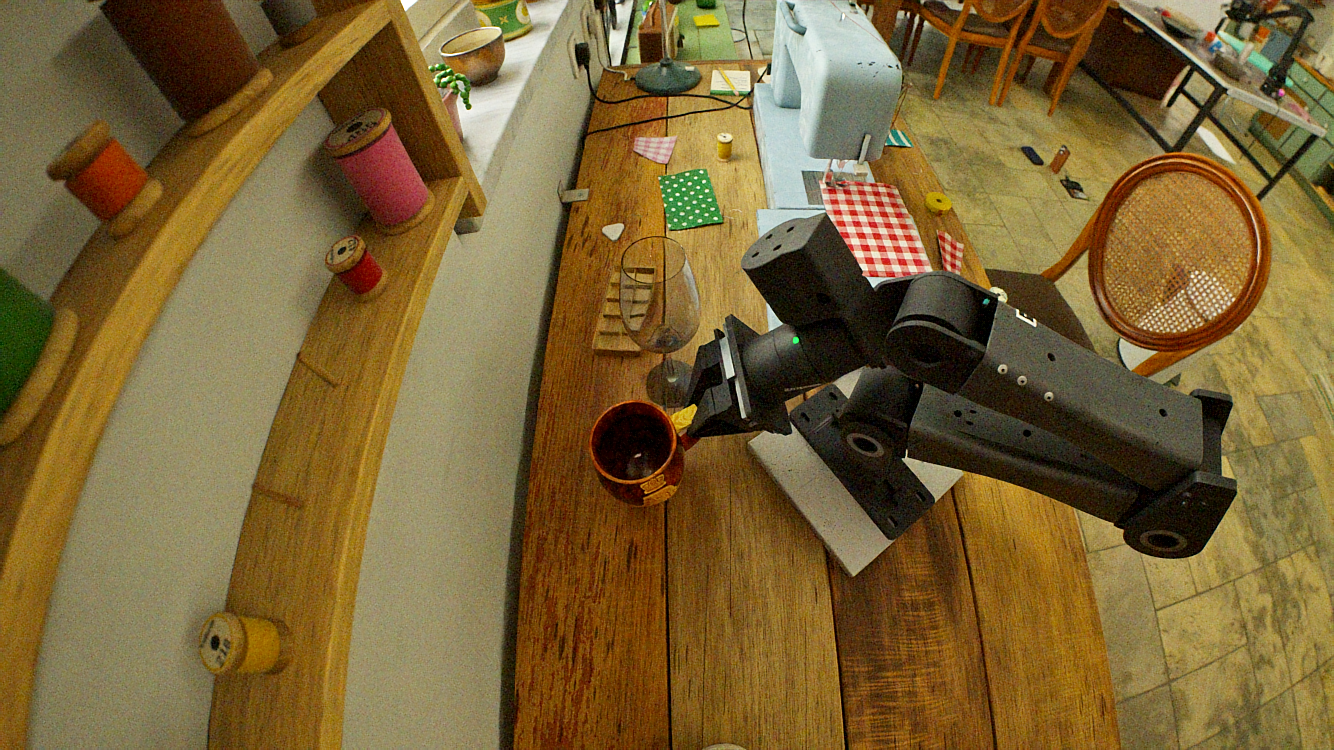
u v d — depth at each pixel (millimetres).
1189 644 966
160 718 102
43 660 64
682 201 752
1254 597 992
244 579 156
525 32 607
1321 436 1250
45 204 75
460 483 405
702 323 632
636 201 759
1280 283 1718
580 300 657
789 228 327
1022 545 475
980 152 2086
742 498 516
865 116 505
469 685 368
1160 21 1860
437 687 318
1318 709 745
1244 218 564
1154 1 2006
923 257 588
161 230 87
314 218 225
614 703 414
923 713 397
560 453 546
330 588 157
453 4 585
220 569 152
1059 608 435
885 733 391
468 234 435
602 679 426
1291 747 715
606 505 515
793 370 365
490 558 452
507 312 538
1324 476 1159
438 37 527
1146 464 232
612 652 439
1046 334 267
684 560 485
